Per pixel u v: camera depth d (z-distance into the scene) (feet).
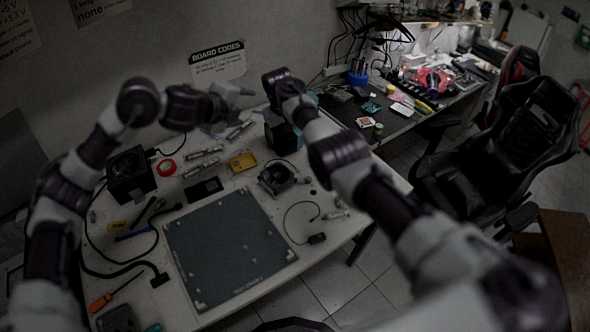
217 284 1.718
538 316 0.348
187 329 1.462
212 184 2.394
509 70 4.488
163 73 2.326
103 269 1.686
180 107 1.206
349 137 1.365
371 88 3.865
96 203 2.160
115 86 2.066
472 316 0.320
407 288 3.906
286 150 2.627
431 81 3.793
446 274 0.616
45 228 0.711
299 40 3.080
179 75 2.457
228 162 2.641
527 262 0.490
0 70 1.127
